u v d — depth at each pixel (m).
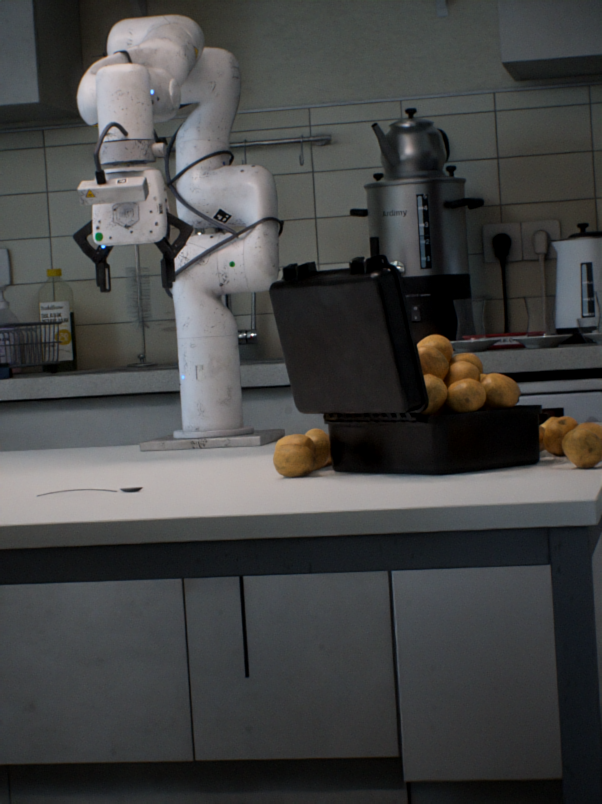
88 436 3.949
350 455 2.416
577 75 4.294
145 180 2.697
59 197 4.532
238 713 3.919
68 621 3.975
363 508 1.950
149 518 1.986
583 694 1.923
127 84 2.748
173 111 2.848
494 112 4.341
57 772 4.063
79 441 3.953
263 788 3.985
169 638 3.938
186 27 3.040
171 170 4.481
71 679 3.980
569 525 1.908
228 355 3.156
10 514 2.125
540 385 3.769
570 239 4.093
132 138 2.751
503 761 3.815
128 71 2.748
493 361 3.754
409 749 3.848
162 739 3.951
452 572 3.815
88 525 1.996
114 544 1.994
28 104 4.217
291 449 2.391
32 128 4.534
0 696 4.009
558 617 1.924
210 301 3.152
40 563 2.018
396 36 4.378
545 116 4.321
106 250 2.790
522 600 3.793
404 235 4.096
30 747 4.003
